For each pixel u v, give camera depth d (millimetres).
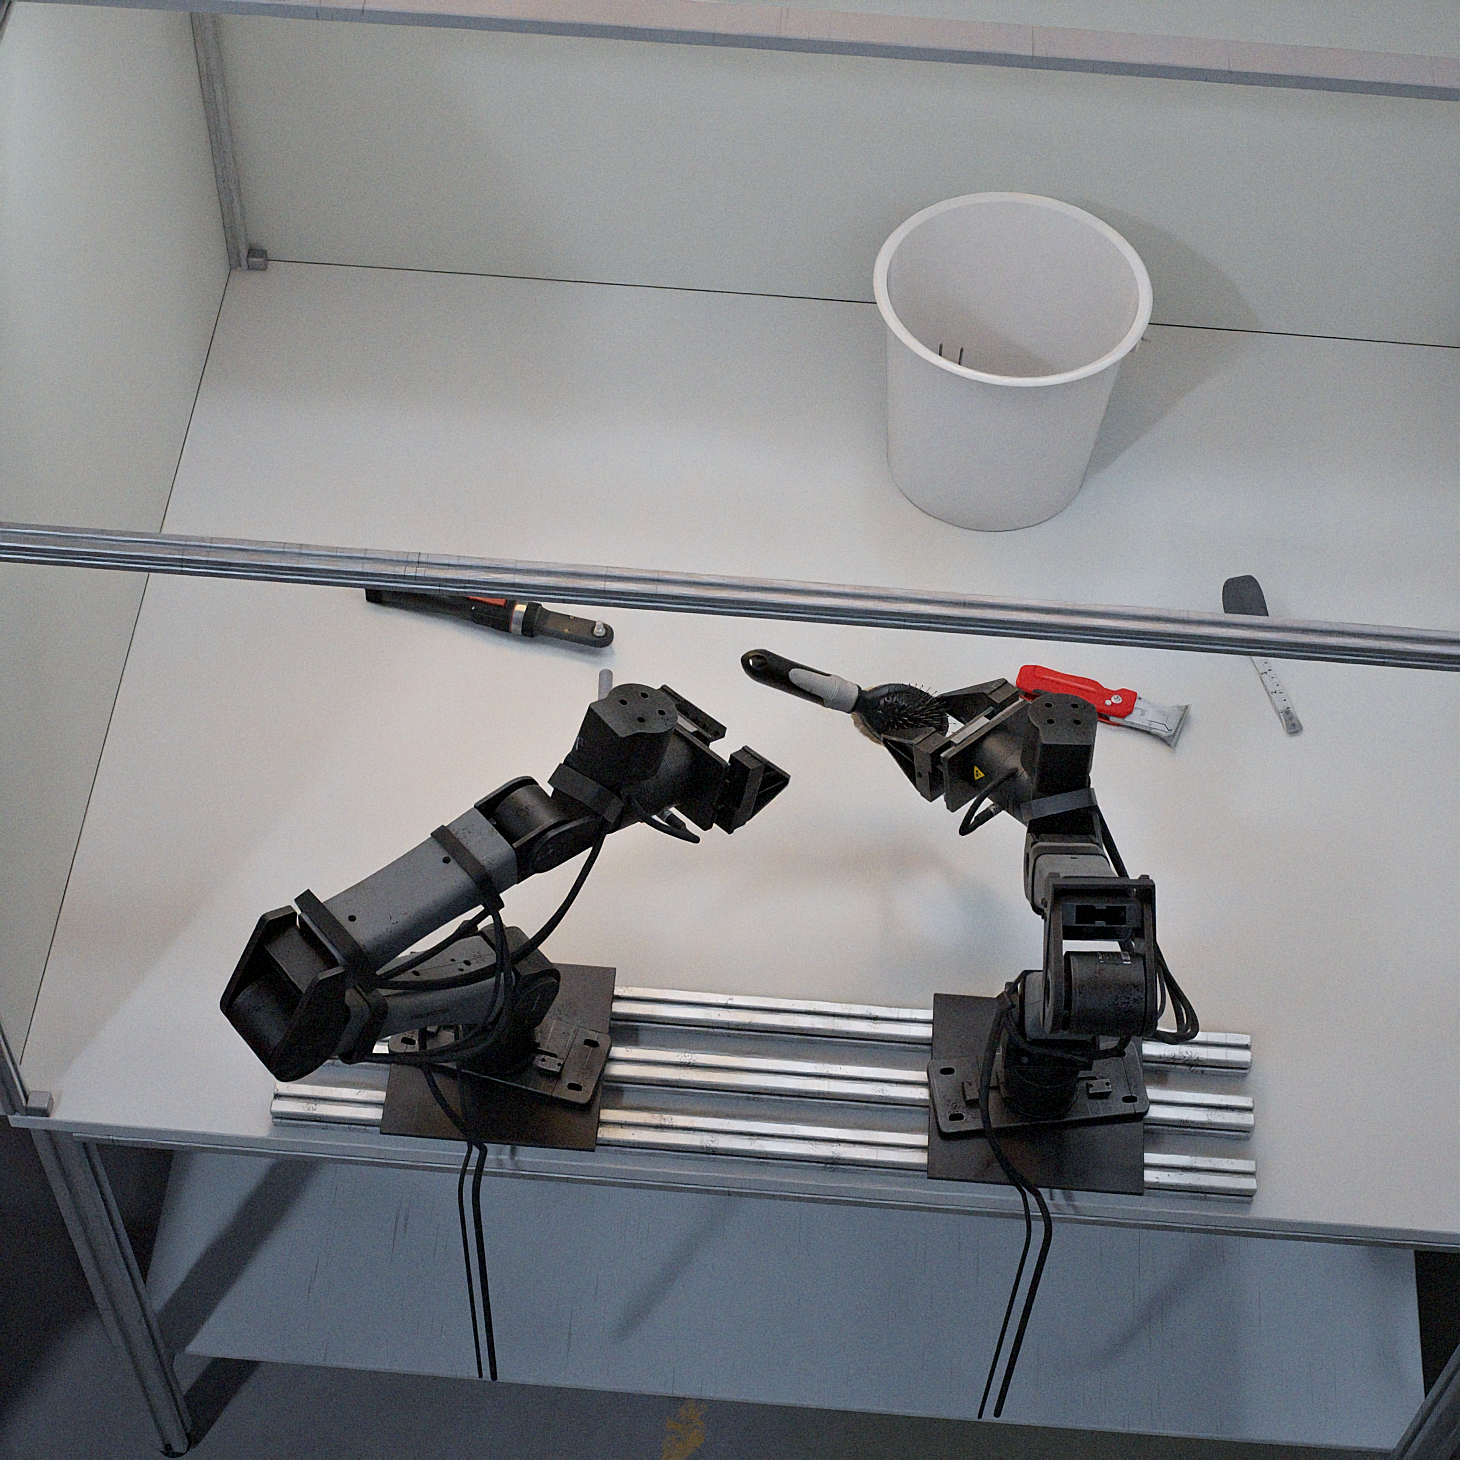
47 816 2506
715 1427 3178
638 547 2860
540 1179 2481
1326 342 3066
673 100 2868
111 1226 2696
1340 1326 3023
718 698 2744
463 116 2909
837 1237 3075
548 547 2857
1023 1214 2463
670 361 3023
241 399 2974
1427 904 2615
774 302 3082
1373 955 2579
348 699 2732
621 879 2611
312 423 2955
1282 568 2864
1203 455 2958
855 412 2983
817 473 2928
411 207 3022
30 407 2344
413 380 2997
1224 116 2825
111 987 2526
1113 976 2071
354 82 2882
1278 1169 2441
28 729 2419
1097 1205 2417
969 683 2763
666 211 2997
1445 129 2814
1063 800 2338
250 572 1784
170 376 2848
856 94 2842
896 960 2564
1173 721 2721
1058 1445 3174
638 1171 2431
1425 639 1762
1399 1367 2995
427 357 3018
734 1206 3095
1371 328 3054
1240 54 2079
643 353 3029
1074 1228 3088
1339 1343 3011
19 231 2268
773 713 2734
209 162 2944
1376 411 3004
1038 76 2803
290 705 2726
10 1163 3360
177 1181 3097
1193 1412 2959
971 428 2742
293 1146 2446
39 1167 3357
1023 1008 2346
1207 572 2858
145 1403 3007
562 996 2490
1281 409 3002
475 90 2878
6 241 2234
